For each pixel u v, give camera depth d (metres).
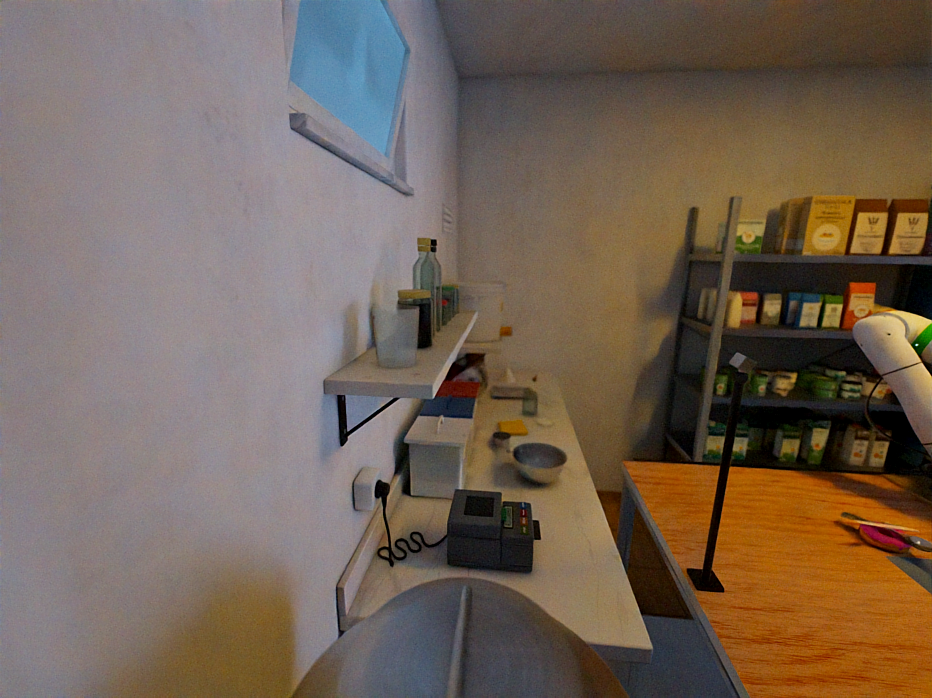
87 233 0.312
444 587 0.455
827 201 1.913
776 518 1.195
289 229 0.601
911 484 1.356
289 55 0.633
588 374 2.604
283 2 0.593
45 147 0.281
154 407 0.379
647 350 2.530
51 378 0.291
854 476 1.429
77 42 0.299
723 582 0.957
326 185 0.716
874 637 0.816
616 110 2.257
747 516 1.204
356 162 0.825
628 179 2.328
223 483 0.477
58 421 0.296
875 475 1.437
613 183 2.341
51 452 0.292
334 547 0.805
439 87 1.744
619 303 2.486
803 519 1.191
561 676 0.359
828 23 1.706
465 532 0.936
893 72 2.077
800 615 0.868
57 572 0.298
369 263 0.951
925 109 2.097
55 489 0.296
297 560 0.658
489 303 1.957
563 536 1.072
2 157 0.257
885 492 1.331
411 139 1.299
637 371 2.566
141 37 0.351
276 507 0.592
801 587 0.943
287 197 0.593
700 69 2.155
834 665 0.759
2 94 0.256
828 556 1.042
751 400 2.081
